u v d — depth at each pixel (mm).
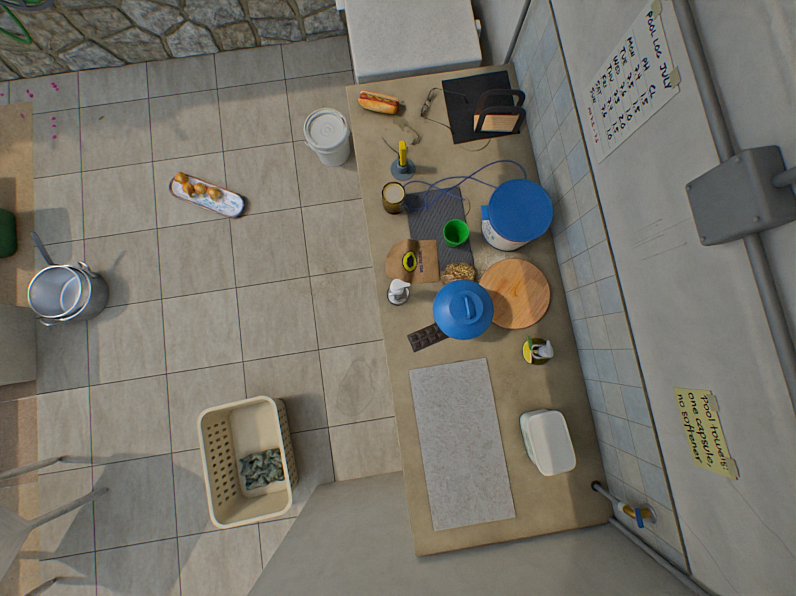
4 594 1913
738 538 703
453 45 1430
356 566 1152
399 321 1226
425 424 1176
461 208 1278
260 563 1941
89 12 1989
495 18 1494
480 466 1158
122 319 2120
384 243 1264
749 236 561
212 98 2322
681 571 882
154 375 2076
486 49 1653
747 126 566
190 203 2222
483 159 1310
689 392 765
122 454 2015
